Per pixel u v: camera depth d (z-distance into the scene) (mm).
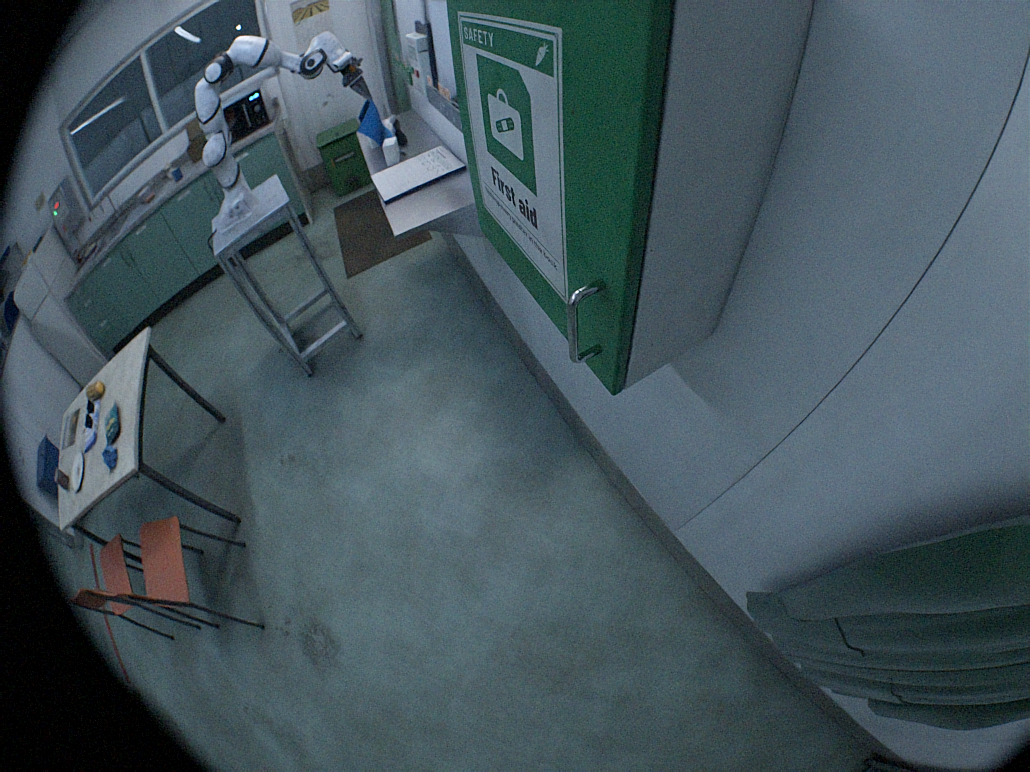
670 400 750
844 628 370
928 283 252
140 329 1660
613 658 1021
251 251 2247
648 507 1219
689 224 323
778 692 871
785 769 587
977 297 213
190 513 1047
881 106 222
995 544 158
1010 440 204
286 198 1193
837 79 241
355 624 980
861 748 558
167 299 1763
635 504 1341
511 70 317
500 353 1839
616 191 277
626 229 289
